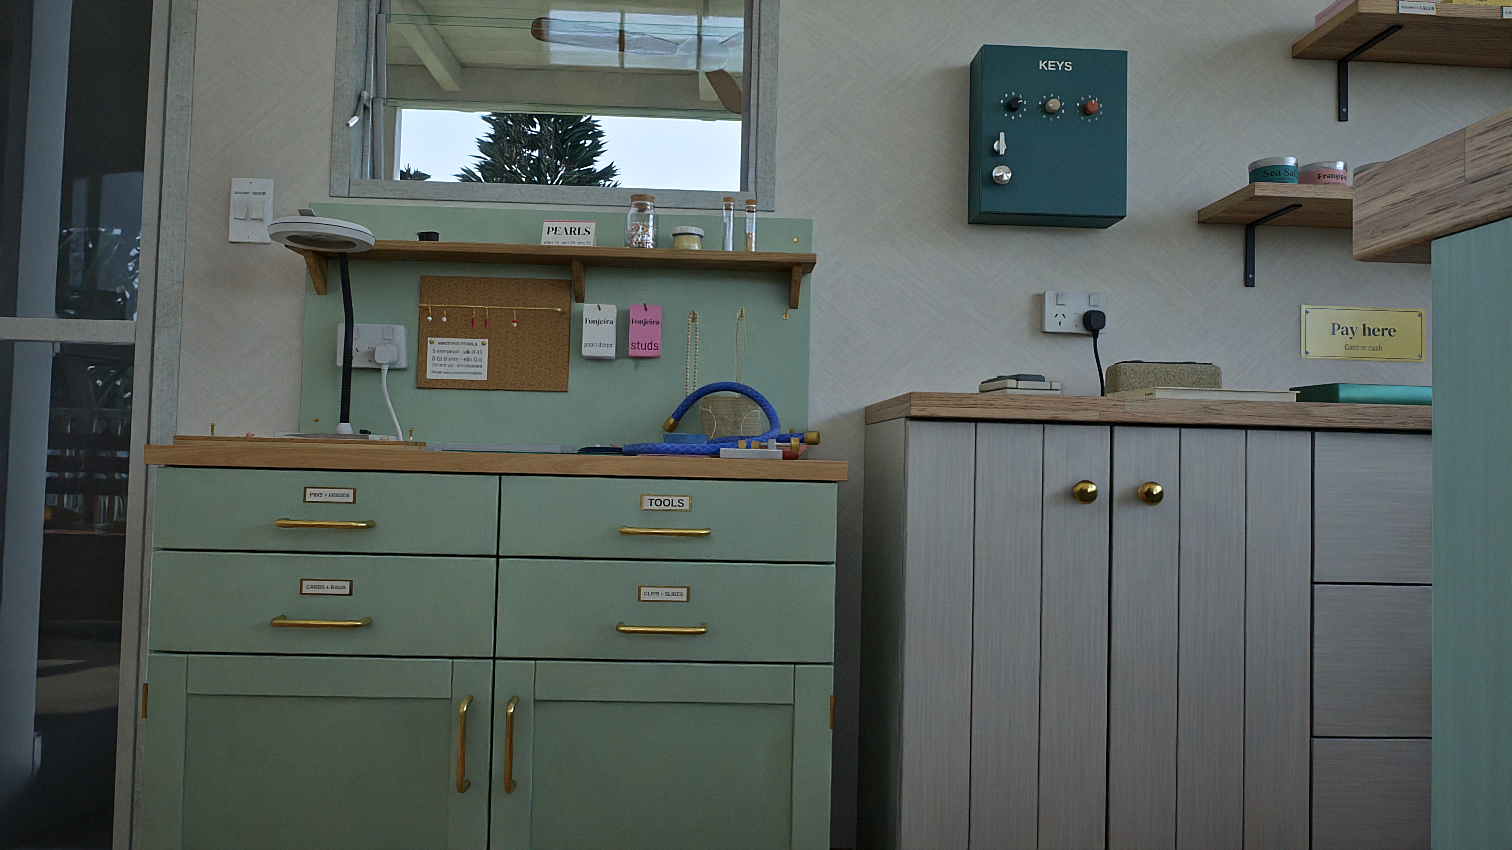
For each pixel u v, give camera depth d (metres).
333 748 1.233
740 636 1.254
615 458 1.252
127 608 1.675
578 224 1.646
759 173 1.727
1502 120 0.301
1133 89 1.764
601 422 1.683
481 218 1.688
